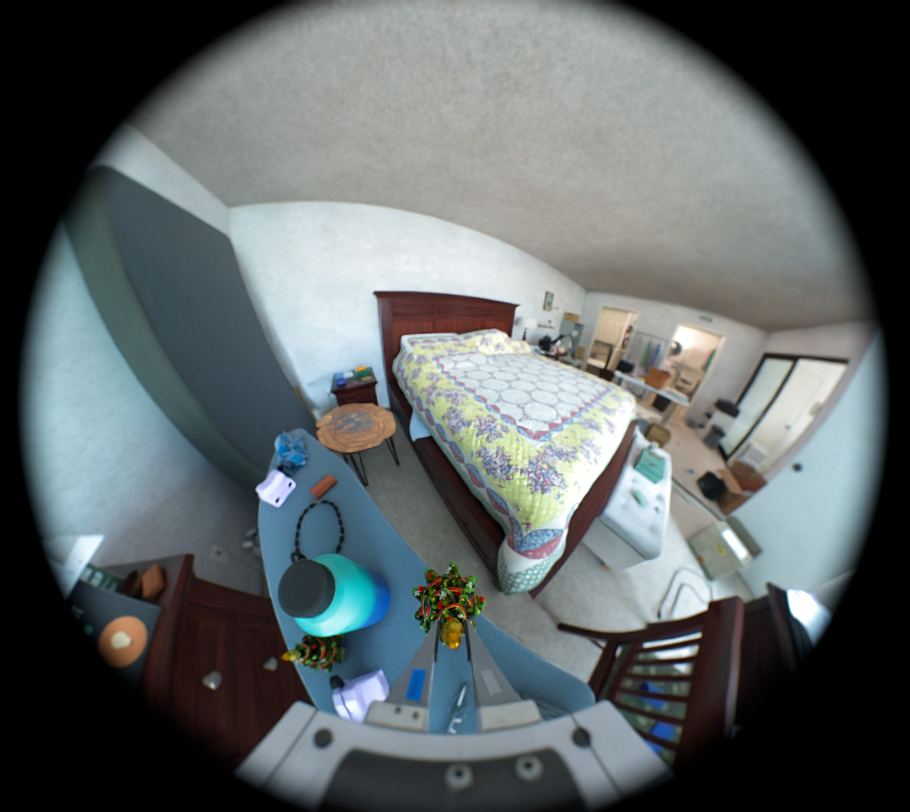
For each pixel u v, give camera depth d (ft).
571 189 2.307
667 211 1.546
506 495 1.897
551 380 4.428
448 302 6.248
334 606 0.381
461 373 4.436
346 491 1.544
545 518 1.513
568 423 2.649
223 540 1.319
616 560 1.975
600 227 3.392
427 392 3.666
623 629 1.174
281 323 3.940
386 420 4.086
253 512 2.304
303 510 1.257
